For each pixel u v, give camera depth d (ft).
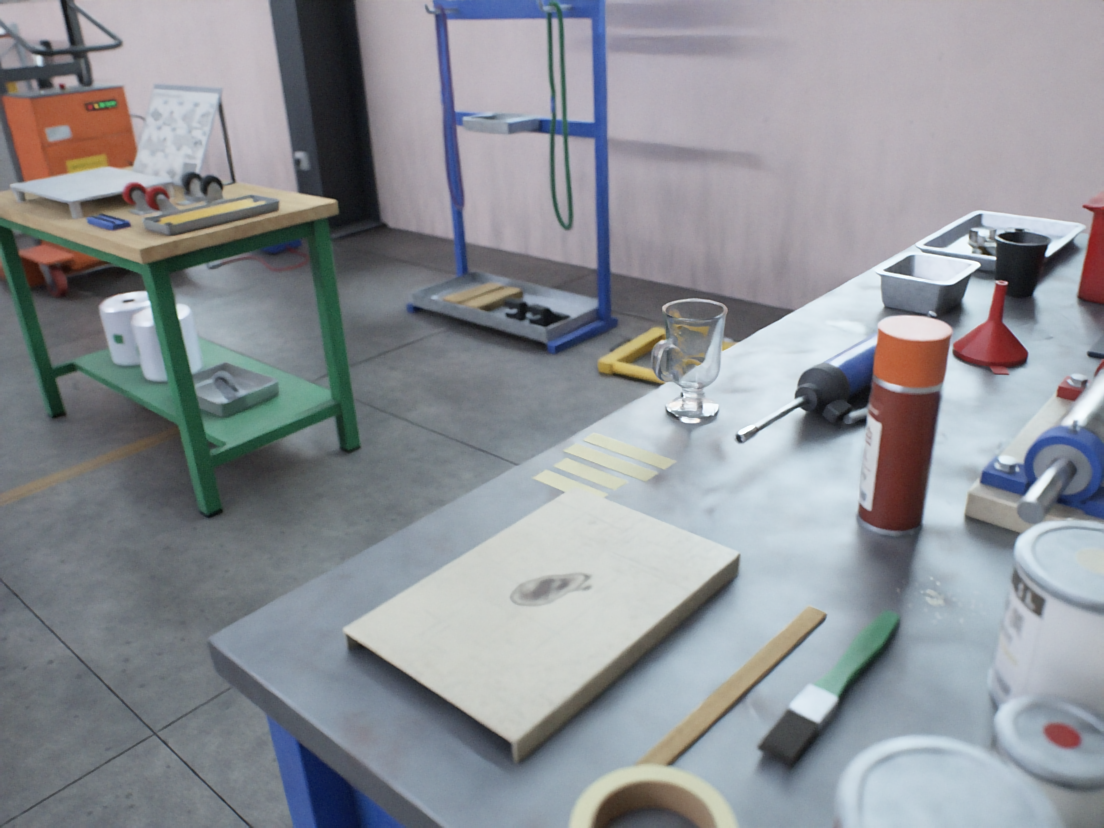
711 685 2.373
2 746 6.085
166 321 7.823
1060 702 1.923
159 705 6.395
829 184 12.127
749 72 12.317
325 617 2.699
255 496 8.994
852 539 2.944
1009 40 10.105
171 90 9.907
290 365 12.065
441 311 13.249
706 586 2.666
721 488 3.268
